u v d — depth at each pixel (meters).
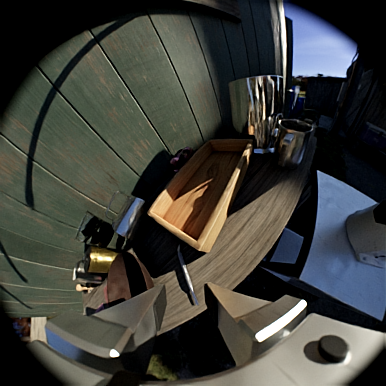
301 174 0.163
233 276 0.128
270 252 0.645
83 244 0.192
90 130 0.093
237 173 0.157
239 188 0.198
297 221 0.771
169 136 0.238
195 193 0.223
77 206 0.145
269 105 0.126
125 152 0.185
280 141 0.147
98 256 0.144
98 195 0.186
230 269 0.135
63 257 0.131
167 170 0.308
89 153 0.119
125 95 0.094
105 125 0.111
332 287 0.079
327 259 0.116
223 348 0.388
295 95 1.203
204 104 0.220
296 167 0.168
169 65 0.086
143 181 0.272
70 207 0.129
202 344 0.442
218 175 0.228
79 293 0.205
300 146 0.120
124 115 0.125
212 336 0.487
